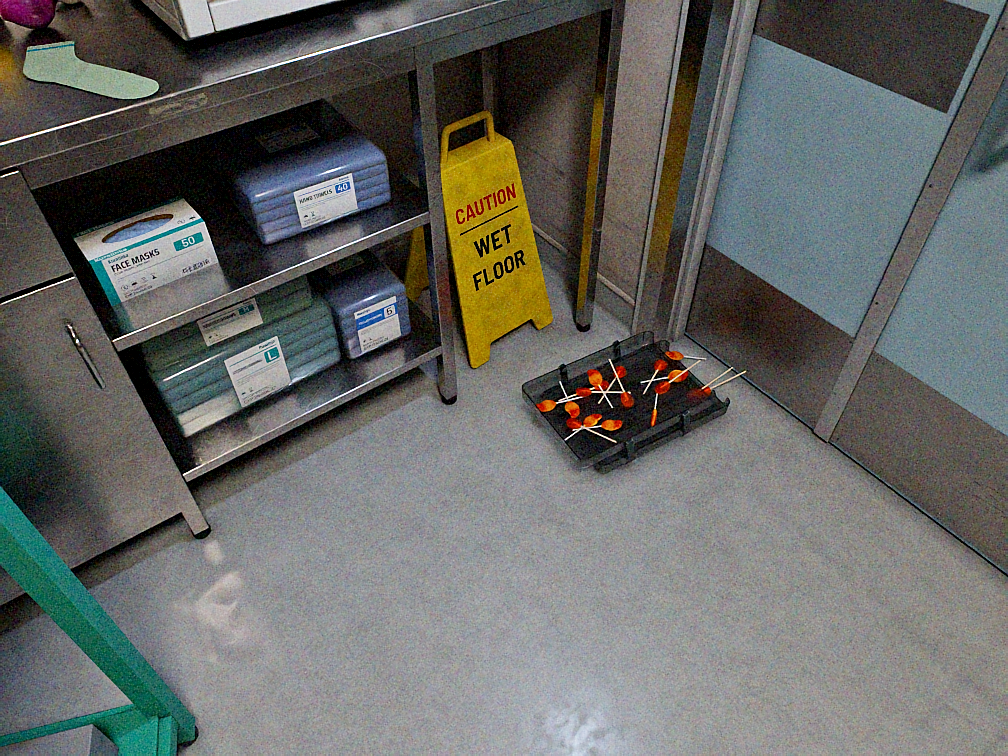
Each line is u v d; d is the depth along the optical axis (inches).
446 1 47.69
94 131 37.92
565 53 67.37
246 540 61.42
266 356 58.49
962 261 50.49
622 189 69.25
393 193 57.47
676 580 58.78
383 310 62.63
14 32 44.63
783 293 64.41
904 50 47.47
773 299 65.64
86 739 41.45
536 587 58.42
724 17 53.52
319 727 51.30
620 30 56.63
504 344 77.21
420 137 51.63
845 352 61.80
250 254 52.27
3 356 41.84
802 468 66.19
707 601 57.55
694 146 60.41
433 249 58.20
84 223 54.91
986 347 51.79
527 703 52.35
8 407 43.79
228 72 40.81
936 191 49.52
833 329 61.76
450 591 58.22
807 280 61.77
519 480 65.43
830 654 54.66
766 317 67.27
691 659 54.45
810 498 64.01
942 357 54.86
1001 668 53.90
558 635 55.74
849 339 60.89
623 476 65.68
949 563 59.70
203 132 42.21
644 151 64.69
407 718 51.69
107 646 39.54
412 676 53.68
